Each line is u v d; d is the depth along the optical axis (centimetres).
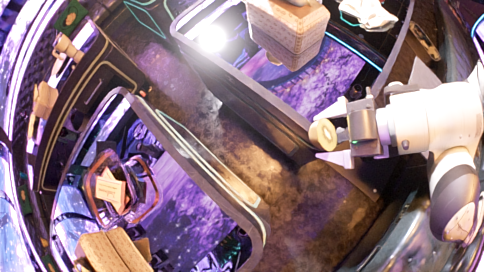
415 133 16.3
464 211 6.7
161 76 120.7
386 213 70.8
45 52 91.3
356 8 44.3
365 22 43.5
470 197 6.4
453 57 55.3
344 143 93.4
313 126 28.6
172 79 118.5
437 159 16.1
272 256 85.0
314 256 82.2
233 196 44.0
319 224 86.2
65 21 89.7
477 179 6.0
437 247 37.0
